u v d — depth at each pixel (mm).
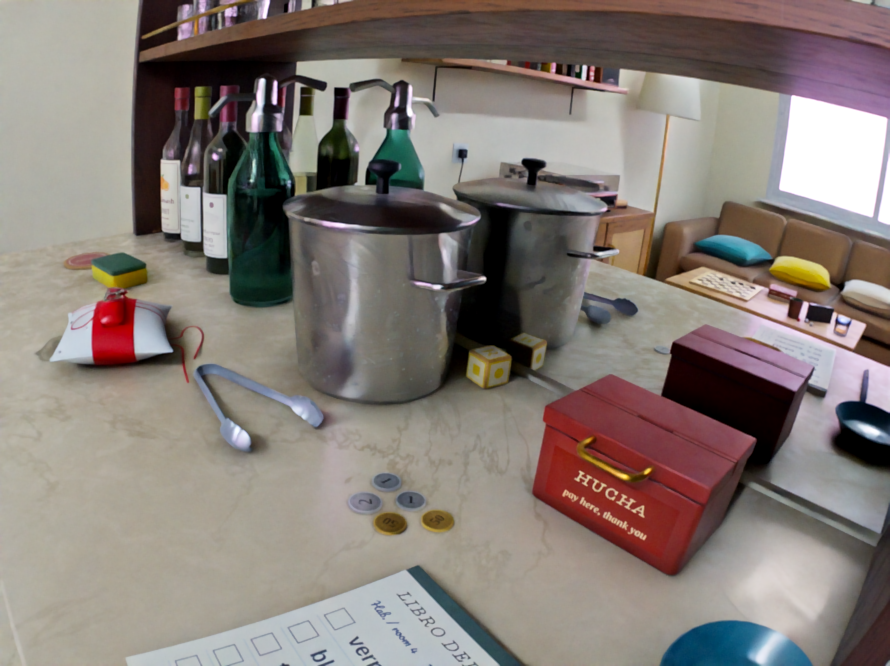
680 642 289
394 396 577
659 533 372
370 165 563
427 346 571
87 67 1330
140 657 257
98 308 594
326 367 569
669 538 367
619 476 361
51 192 1383
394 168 562
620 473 361
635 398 449
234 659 272
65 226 1445
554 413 425
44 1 1159
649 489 374
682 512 356
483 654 297
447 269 550
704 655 291
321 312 548
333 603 326
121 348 569
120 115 1455
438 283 506
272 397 559
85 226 1491
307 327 569
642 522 382
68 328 571
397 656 292
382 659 289
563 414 420
